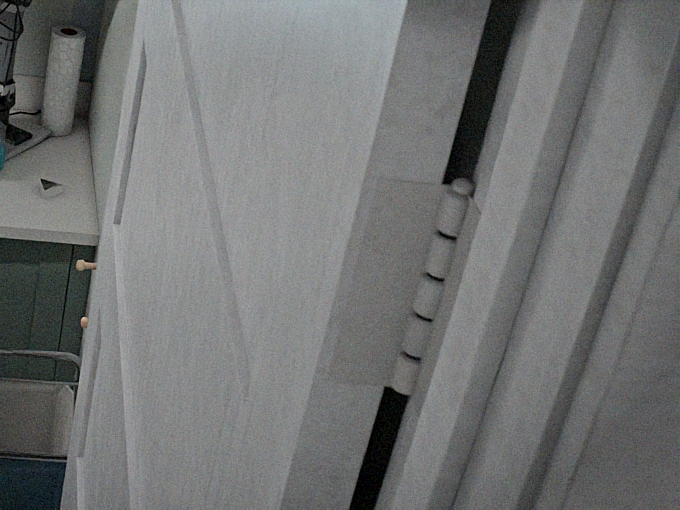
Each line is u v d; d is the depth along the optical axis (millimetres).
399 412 1083
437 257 601
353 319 618
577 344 476
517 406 516
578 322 475
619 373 459
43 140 3566
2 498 2632
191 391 956
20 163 3429
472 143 998
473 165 991
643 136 445
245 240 877
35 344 3332
